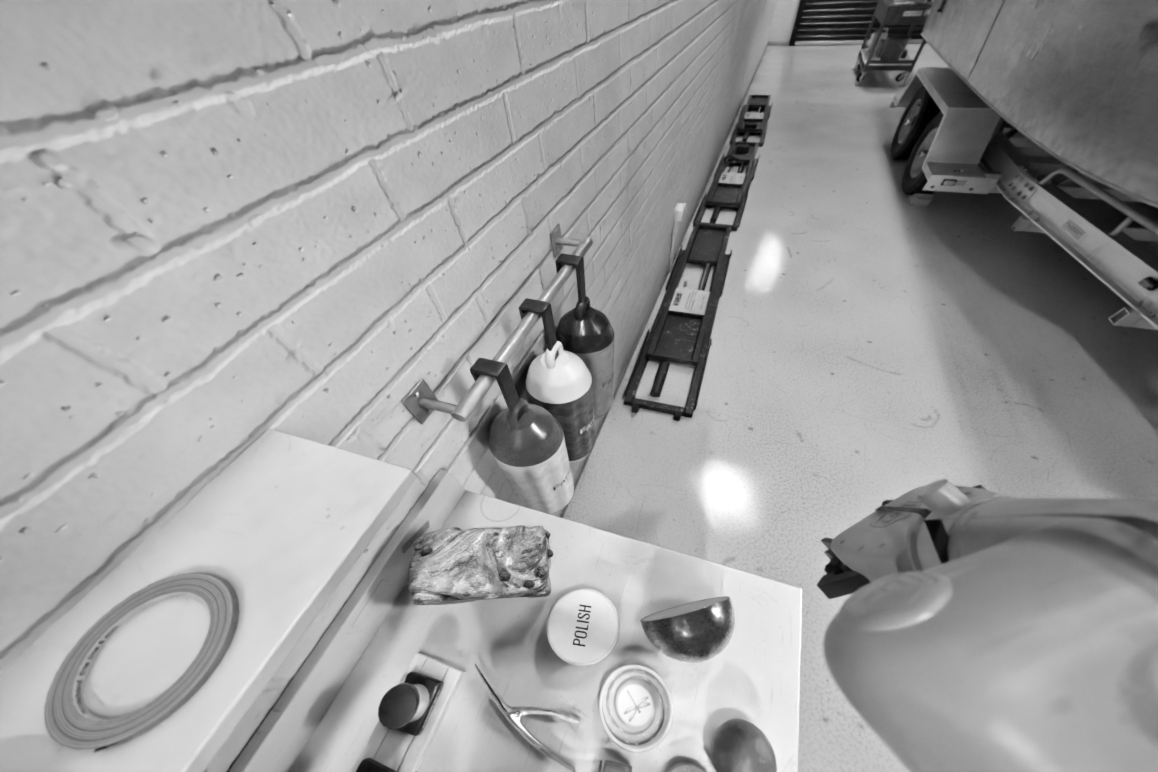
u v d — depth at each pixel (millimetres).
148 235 284
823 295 2485
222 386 352
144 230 282
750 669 562
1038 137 1879
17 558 263
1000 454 1689
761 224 3133
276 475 359
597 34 868
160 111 275
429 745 522
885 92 5398
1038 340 2126
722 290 2499
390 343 525
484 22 542
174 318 309
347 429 493
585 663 534
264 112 331
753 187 3598
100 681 260
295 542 316
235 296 344
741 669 562
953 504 213
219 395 351
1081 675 105
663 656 577
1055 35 1865
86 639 272
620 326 1785
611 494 1661
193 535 325
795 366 2093
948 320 2269
